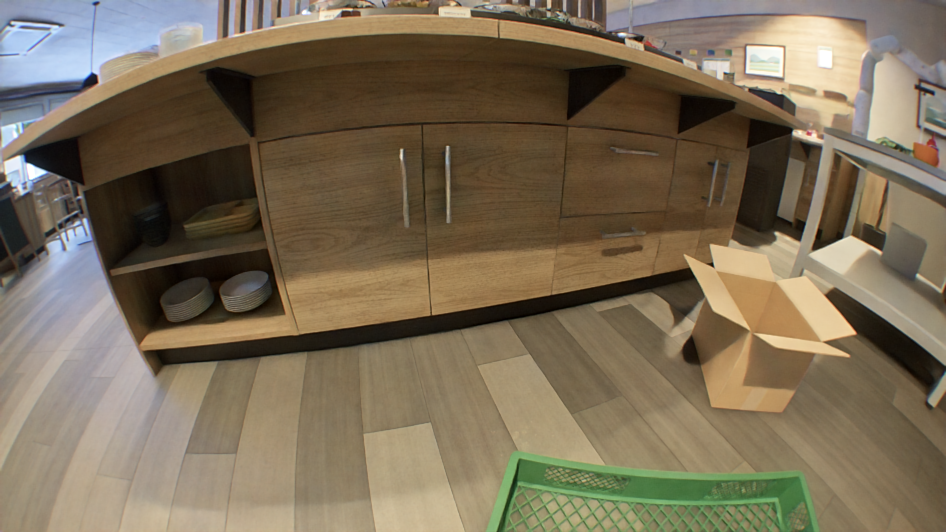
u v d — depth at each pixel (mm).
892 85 1053
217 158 818
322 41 353
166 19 2363
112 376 611
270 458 547
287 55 391
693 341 920
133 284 628
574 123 771
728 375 634
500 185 785
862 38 1157
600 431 657
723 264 859
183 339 679
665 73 526
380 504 499
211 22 3181
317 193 657
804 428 543
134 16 1797
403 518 478
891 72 1009
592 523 465
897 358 634
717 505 439
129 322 588
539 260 915
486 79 664
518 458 516
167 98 424
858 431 461
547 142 773
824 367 717
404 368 838
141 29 2219
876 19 900
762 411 631
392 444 626
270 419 639
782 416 599
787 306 696
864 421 478
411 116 653
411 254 790
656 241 1039
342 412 690
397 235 759
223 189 866
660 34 3688
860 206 1748
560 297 1081
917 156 449
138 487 365
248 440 574
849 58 1399
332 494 503
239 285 853
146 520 311
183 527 341
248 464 520
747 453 534
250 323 777
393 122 647
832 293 1150
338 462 570
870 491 297
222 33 1033
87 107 223
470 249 834
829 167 818
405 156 648
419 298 848
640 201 943
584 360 871
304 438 610
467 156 730
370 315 824
